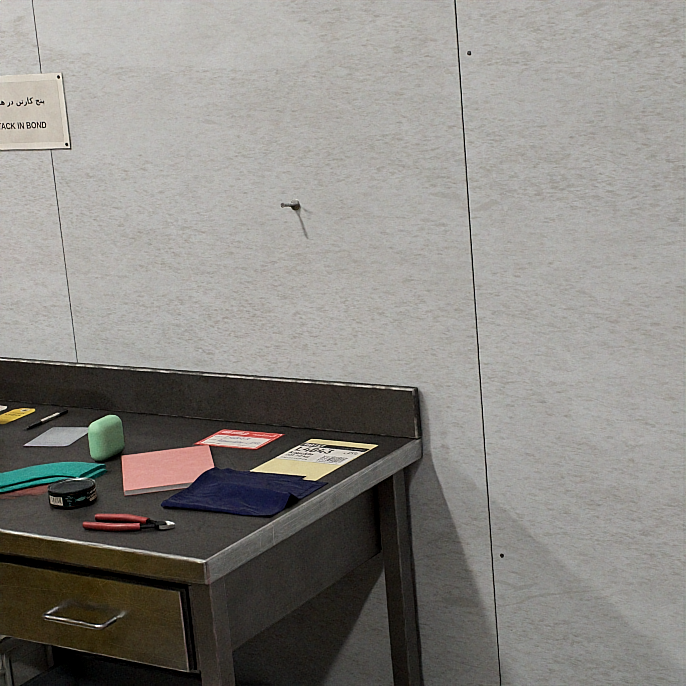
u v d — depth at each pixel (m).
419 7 2.845
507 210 2.848
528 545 2.990
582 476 2.895
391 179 2.960
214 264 3.229
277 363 3.203
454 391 2.997
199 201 3.212
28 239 3.487
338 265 3.069
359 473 2.863
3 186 3.490
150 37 3.180
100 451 3.050
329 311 3.106
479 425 2.985
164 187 3.251
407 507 3.117
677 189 2.669
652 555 2.857
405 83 2.897
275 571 2.781
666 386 2.765
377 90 2.931
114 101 3.267
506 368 2.926
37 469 3.000
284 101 3.046
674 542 2.827
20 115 3.408
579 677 2.999
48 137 3.381
